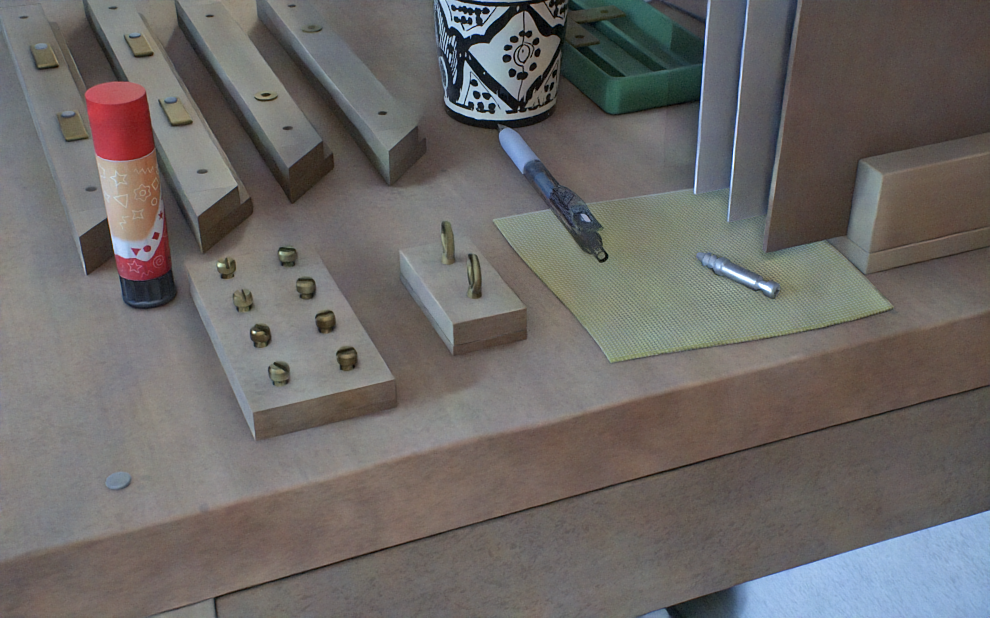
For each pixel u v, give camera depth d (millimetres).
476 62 656
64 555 420
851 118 532
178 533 433
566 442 480
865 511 569
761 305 535
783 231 549
